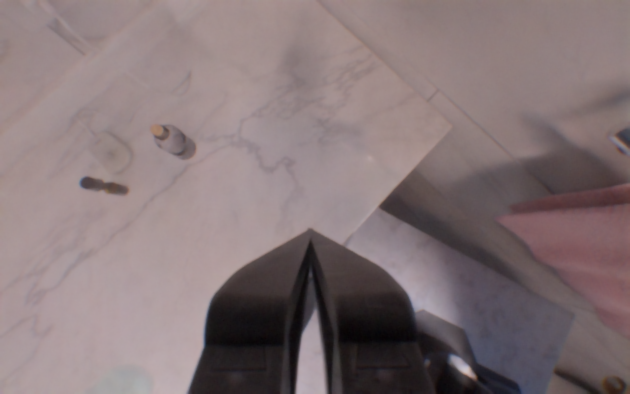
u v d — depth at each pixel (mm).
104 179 477
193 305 458
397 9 418
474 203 673
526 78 352
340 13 518
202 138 493
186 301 458
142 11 454
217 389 58
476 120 468
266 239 476
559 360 1083
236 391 58
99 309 451
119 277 458
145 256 464
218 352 65
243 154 492
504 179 527
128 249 464
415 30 422
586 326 720
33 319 445
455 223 841
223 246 471
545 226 383
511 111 405
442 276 575
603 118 321
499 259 803
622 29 254
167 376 443
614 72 282
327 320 105
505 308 572
